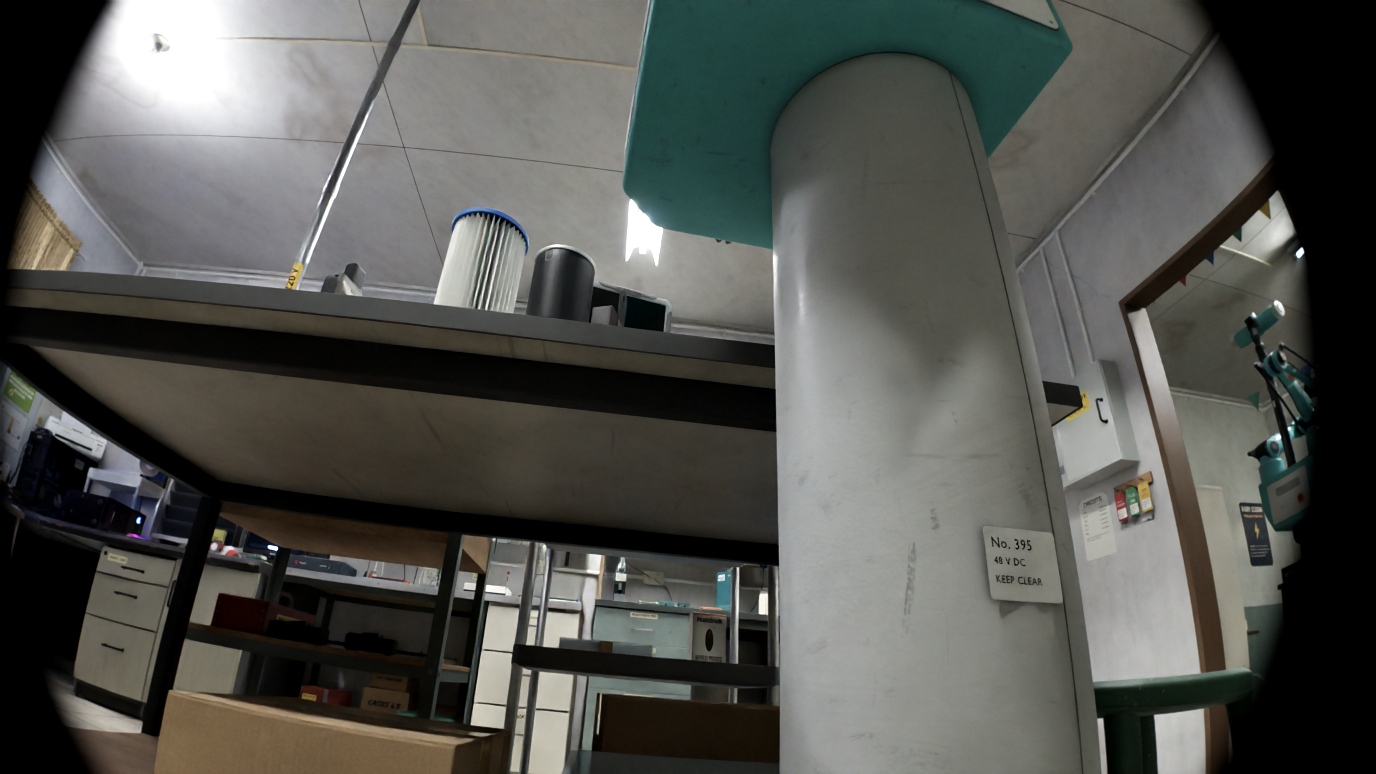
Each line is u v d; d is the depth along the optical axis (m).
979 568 0.258
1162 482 2.187
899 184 0.353
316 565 2.670
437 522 1.225
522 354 0.624
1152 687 0.577
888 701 0.250
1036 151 2.621
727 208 0.556
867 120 0.382
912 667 0.250
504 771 0.700
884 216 0.347
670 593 3.376
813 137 0.408
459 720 1.486
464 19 2.300
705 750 0.838
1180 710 0.570
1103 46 2.107
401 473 1.031
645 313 0.989
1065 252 2.901
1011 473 0.277
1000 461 0.279
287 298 0.581
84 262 3.292
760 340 4.117
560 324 0.601
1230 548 2.163
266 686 2.613
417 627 3.163
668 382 0.637
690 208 0.560
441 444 0.885
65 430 3.007
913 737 0.239
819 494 0.314
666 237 3.397
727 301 3.897
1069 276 2.836
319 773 0.489
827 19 0.387
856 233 0.352
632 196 0.552
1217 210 1.966
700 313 4.041
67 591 2.912
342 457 0.980
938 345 0.305
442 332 0.596
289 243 3.651
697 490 0.988
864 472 0.296
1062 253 2.897
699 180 0.528
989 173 0.387
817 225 0.377
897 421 0.296
